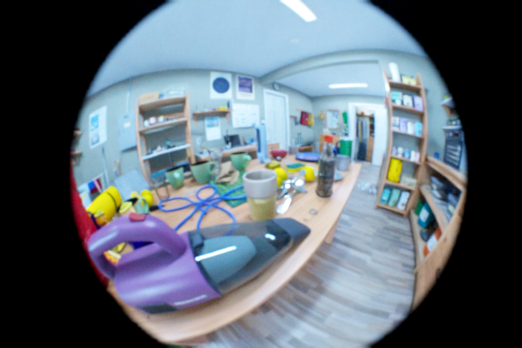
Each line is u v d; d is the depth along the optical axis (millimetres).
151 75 859
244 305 104
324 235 234
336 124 3756
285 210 342
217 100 1927
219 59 1342
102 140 510
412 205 810
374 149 2963
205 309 84
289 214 323
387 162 1007
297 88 3255
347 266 657
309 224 277
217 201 378
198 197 408
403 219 844
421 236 387
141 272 51
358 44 655
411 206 824
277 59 1574
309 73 2089
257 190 256
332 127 3913
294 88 3272
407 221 777
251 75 2218
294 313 398
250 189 261
